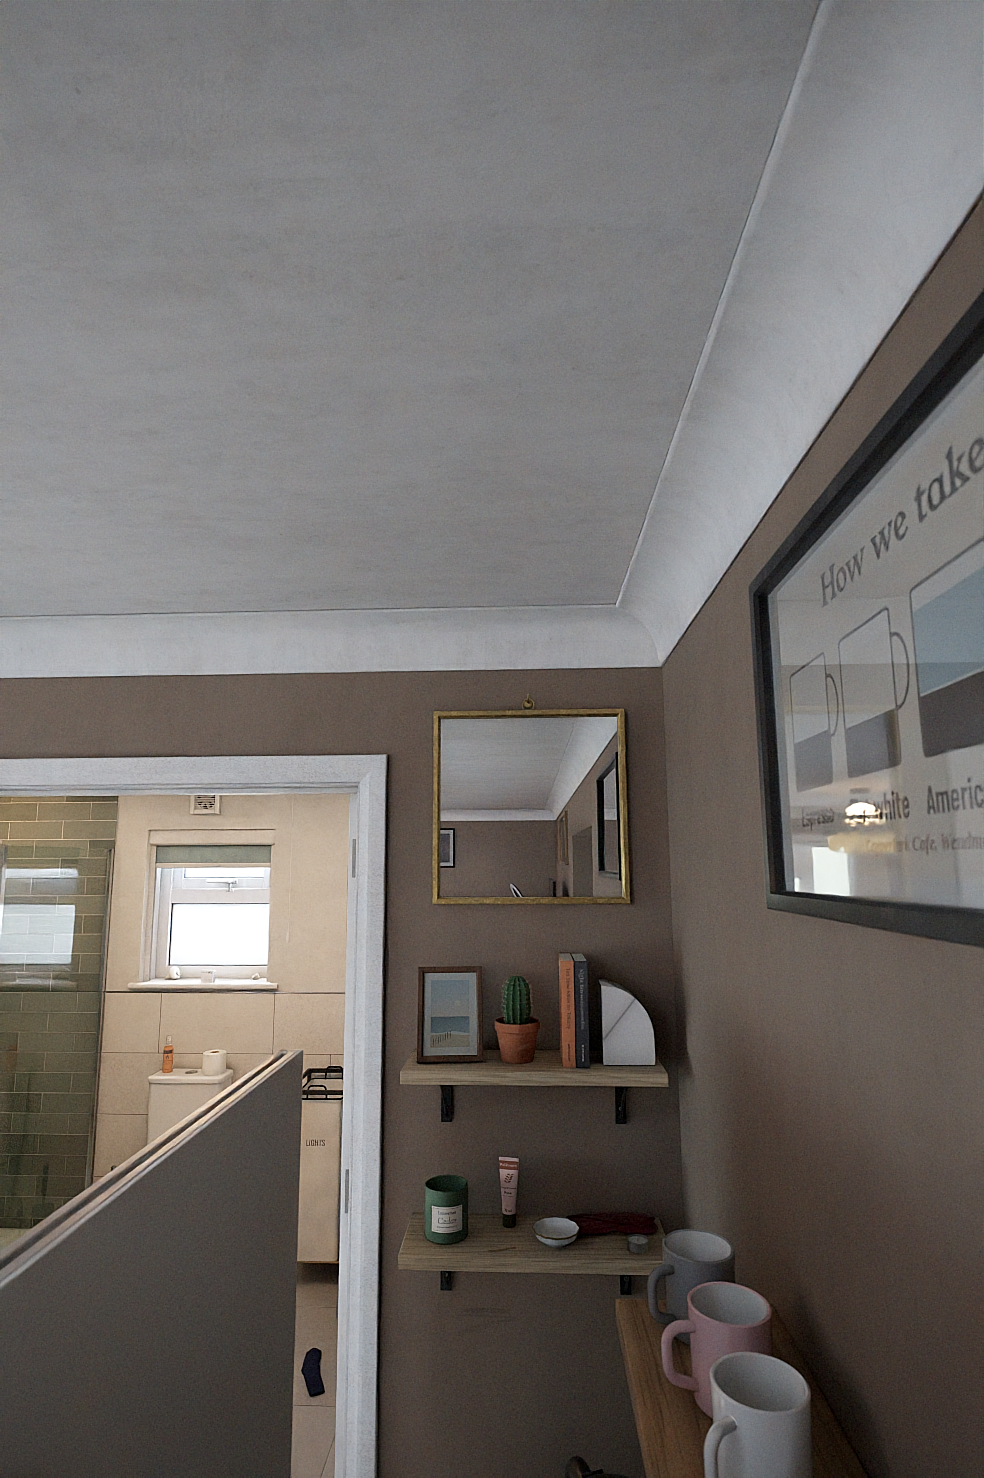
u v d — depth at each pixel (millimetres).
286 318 783
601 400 923
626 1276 1509
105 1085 3984
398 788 1718
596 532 1290
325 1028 3970
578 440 1010
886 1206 668
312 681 1764
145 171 616
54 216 659
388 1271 1571
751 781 1054
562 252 700
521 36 517
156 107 564
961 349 500
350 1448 1517
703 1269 896
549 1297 1549
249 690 1769
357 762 1712
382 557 1391
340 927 4050
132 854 4164
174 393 906
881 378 660
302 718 1753
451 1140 1602
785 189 625
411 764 1724
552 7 500
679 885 1561
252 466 1072
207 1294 828
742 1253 1127
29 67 536
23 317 780
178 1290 762
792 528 882
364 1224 1569
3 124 577
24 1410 534
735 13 504
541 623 1702
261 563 1416
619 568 1447
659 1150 1579
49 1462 560
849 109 554
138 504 1183
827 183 611
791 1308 917
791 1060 906
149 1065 3987
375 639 1741
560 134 587
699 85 550
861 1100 716
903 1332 641
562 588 1550
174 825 4176
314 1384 2781
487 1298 1555
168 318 782
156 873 4205
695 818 1406
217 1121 859
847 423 730
